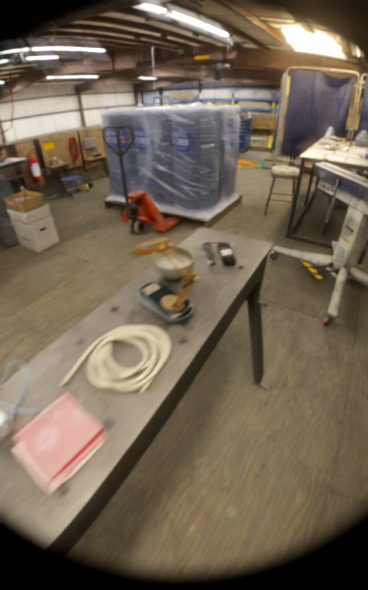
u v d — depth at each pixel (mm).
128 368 614
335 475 1084
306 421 1314
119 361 631
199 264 977
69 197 4550
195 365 706
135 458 544
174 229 3287
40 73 11461
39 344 1806
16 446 455
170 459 1198
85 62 5464
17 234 2958
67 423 497
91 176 5248
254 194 4331
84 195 4597
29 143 3847
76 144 4480
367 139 3217
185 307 729
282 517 969
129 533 945
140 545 907
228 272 928
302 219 3447
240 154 7365
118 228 3365
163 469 1161
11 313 2080
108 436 485
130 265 2623
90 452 458
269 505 1014
